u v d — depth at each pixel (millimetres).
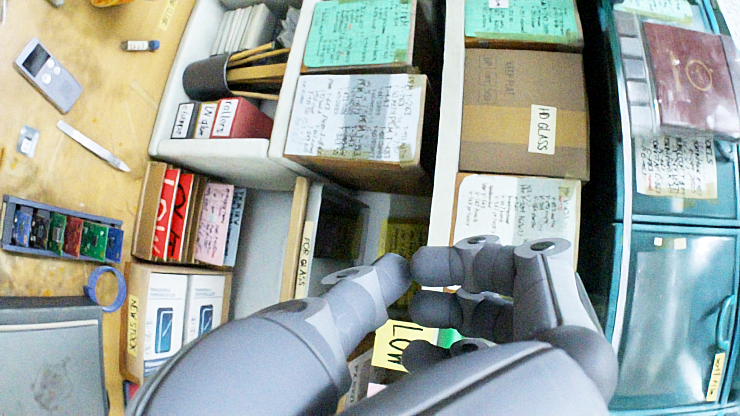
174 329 490
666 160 291
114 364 417
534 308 64
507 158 350
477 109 369
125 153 450
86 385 309
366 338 522
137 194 476
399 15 399
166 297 478
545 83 352
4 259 271
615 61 280
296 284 422
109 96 412
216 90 498
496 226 322
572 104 339
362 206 605
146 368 428
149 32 460
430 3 464
